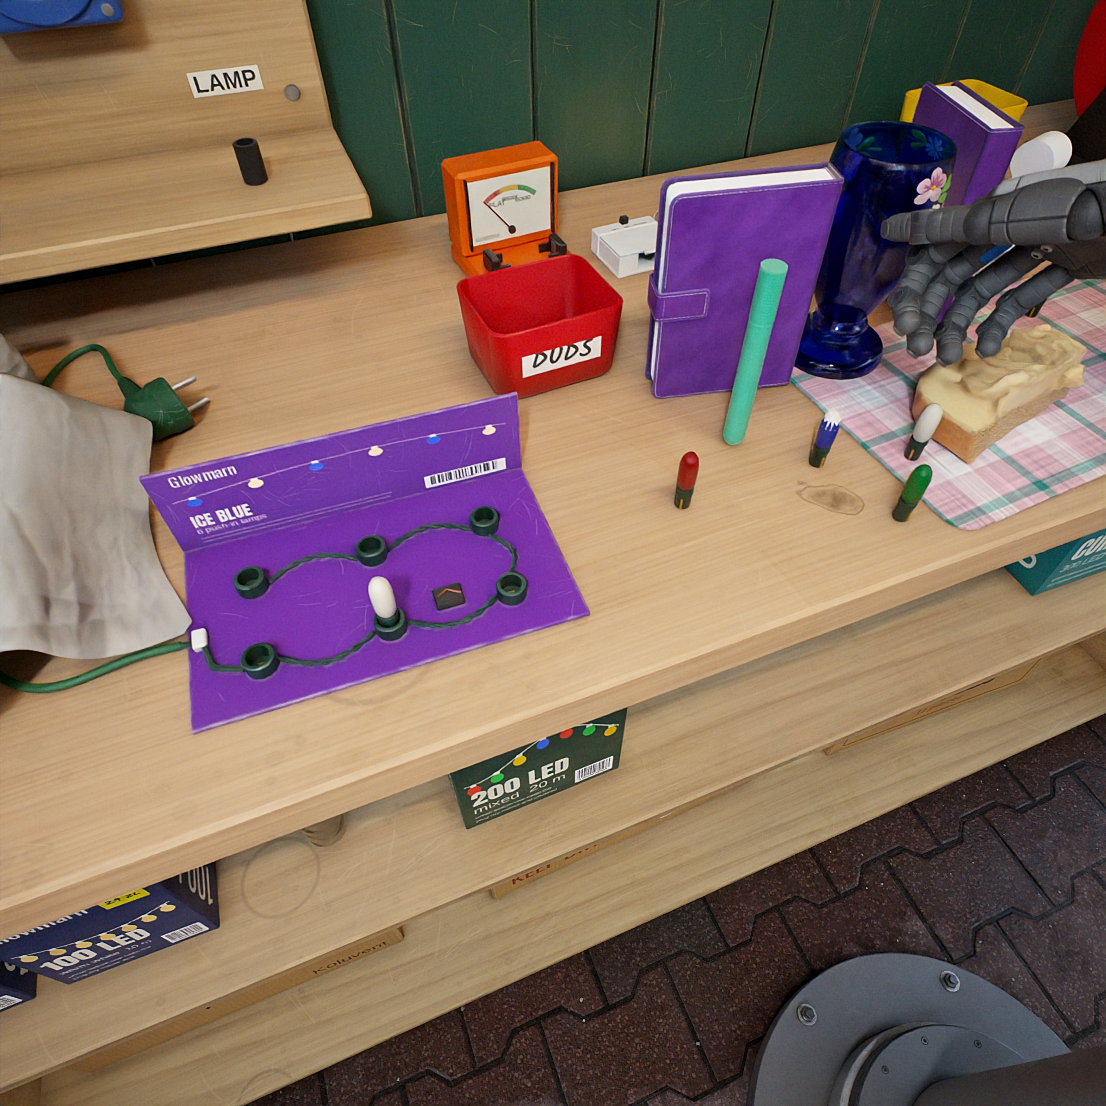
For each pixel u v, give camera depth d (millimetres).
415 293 617
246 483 410
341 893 695
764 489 468
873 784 1144
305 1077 1002
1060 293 612
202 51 523
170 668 383
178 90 534
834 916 1133
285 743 356
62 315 596
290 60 546
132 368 550
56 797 339
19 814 334
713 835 1093
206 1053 920
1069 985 1072
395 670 379
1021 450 488
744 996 1063
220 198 505
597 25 646
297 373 546
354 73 603
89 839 327
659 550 435
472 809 701
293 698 369
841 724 808
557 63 656
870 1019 1005
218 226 489
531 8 622
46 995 642
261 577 405
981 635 883
